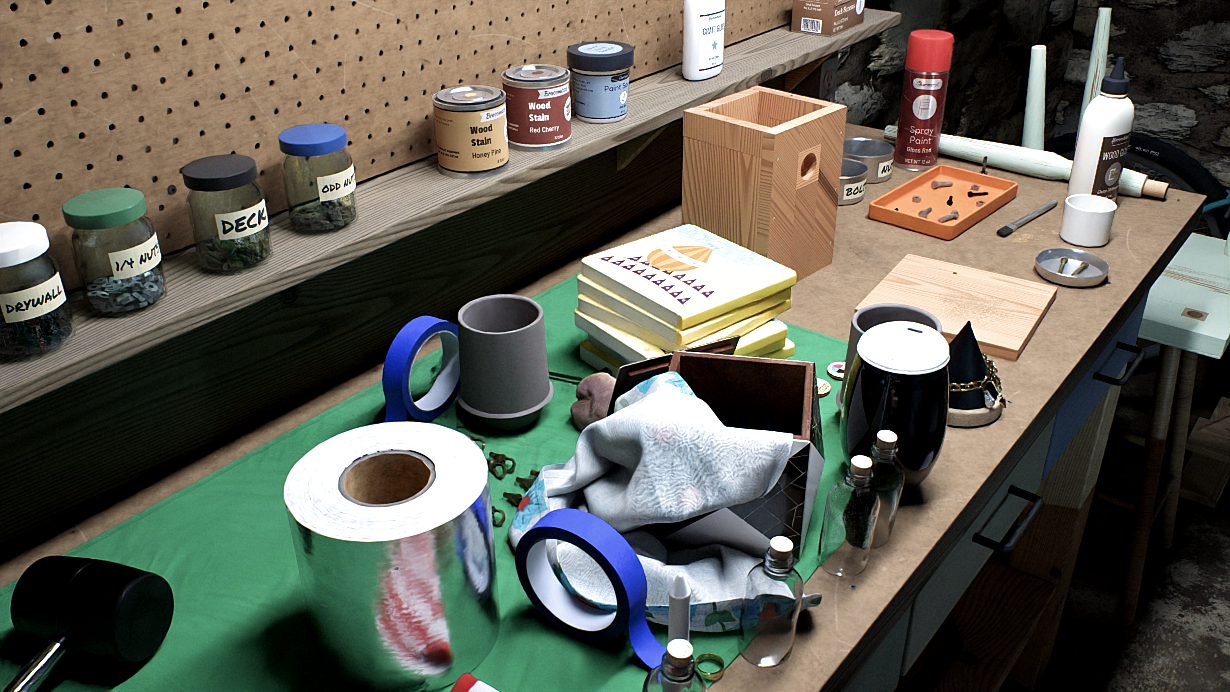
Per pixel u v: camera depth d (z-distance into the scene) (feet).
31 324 2.554
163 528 2.963
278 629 2.614
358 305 3.642
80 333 2.620
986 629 5.552
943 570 3.335
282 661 2.522
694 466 2.638
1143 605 6.832
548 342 3.857
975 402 3.336
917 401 2.822
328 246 3.057
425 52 3.531
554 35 4.007
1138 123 9.917
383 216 3.246
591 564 2.725
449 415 3.442
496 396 3.253
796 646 2.549
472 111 3.408
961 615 5.644
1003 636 5.506
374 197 3.385
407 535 2.215
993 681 5.243
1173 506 7.099
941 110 5.210
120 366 2.996
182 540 2.916
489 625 2.507
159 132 2.871
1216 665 6.374
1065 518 5.648
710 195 4.131
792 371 2.955
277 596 2.717
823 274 4.324
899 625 3.108
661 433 2.667
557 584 2.636
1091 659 6.438
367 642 2.340
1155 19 9.524
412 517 2.267
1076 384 3.800
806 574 2.762
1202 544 7.339
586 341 3.745
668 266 3.528
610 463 2.911
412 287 3.822
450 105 3.405
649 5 4.413
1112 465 8.158
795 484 2.680
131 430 3.084
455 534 2.284
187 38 2.854
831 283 4.251
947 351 2.852
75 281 2.807
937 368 2.809
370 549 2.209
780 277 3.448
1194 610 6.783
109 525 2.981
